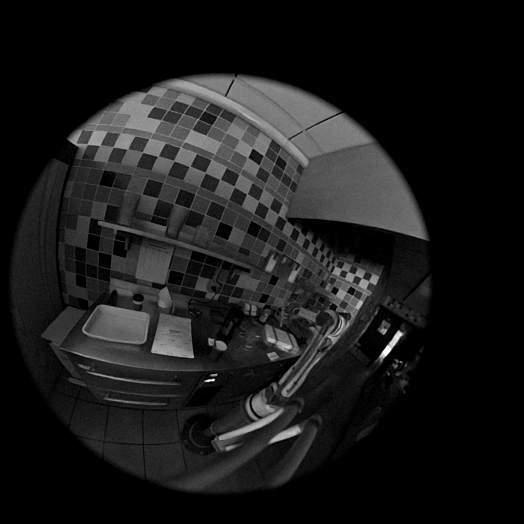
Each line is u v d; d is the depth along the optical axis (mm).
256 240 950
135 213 628
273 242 1001
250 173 703
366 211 361
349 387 1475
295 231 1016
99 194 487
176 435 598
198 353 580
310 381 1573
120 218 607
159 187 605
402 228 209
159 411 741
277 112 375
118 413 558
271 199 830
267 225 919
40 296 381
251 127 521
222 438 228
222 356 616
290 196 853
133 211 618
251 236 924
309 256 1204
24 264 237
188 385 574
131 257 734
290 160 701
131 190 556
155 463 335
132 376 429
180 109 362
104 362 329
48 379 337
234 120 476
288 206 890
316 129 372
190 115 403
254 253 995
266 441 68
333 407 1062
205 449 528
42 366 319
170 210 690
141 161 489
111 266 707
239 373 661
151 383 410
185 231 777
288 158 690
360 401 1006
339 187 488
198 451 501
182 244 559
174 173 590
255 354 709
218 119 456
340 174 464
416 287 818
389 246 756
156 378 474
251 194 778
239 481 313
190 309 869
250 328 972
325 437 640
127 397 513
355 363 2410
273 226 936
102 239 615
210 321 872
